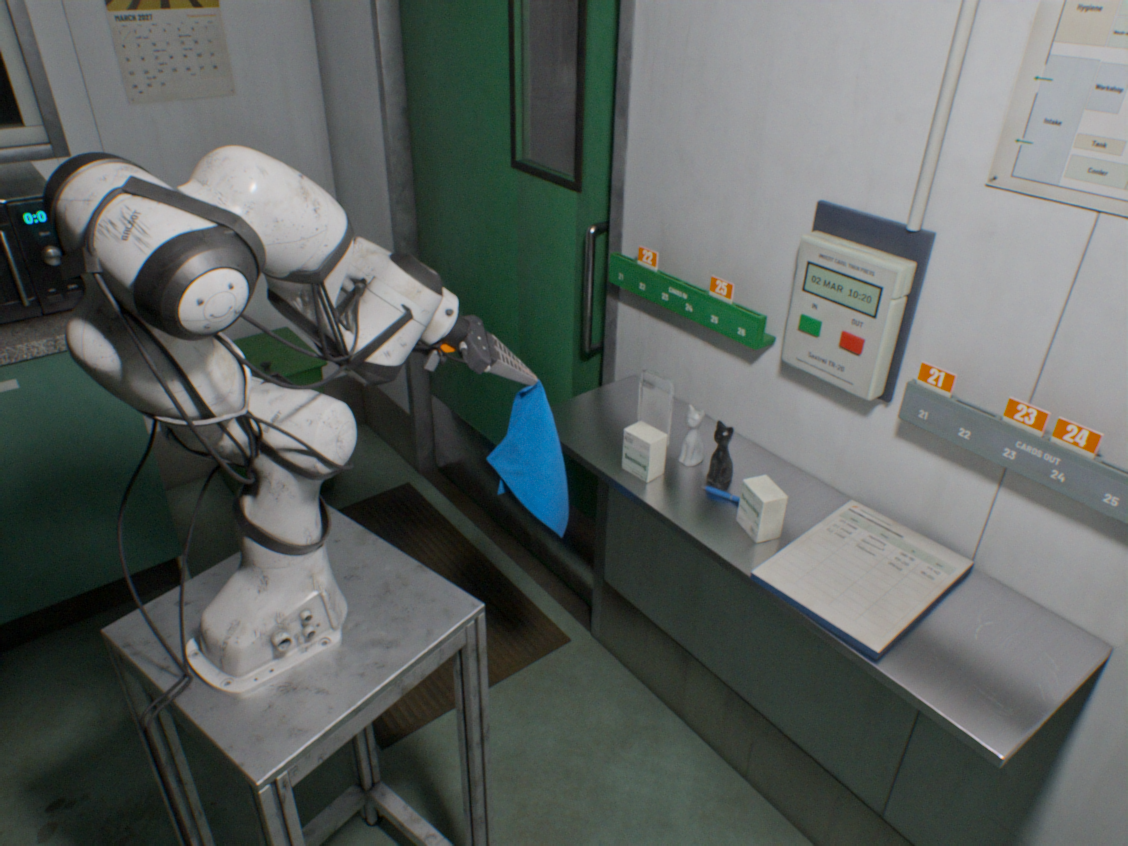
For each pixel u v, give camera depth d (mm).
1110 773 1232
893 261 1207
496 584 2541
